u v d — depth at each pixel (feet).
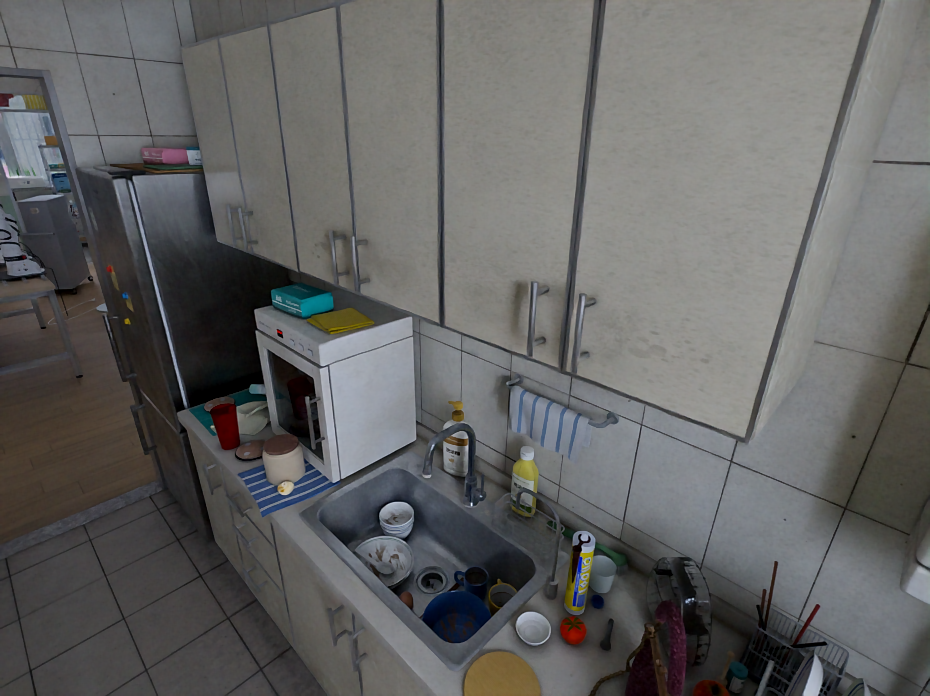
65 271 18.854
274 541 5.171
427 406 5.822
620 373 2.635
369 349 4.934
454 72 2.843
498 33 2.571
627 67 2.170
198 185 6.070
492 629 3.688
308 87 3.891
